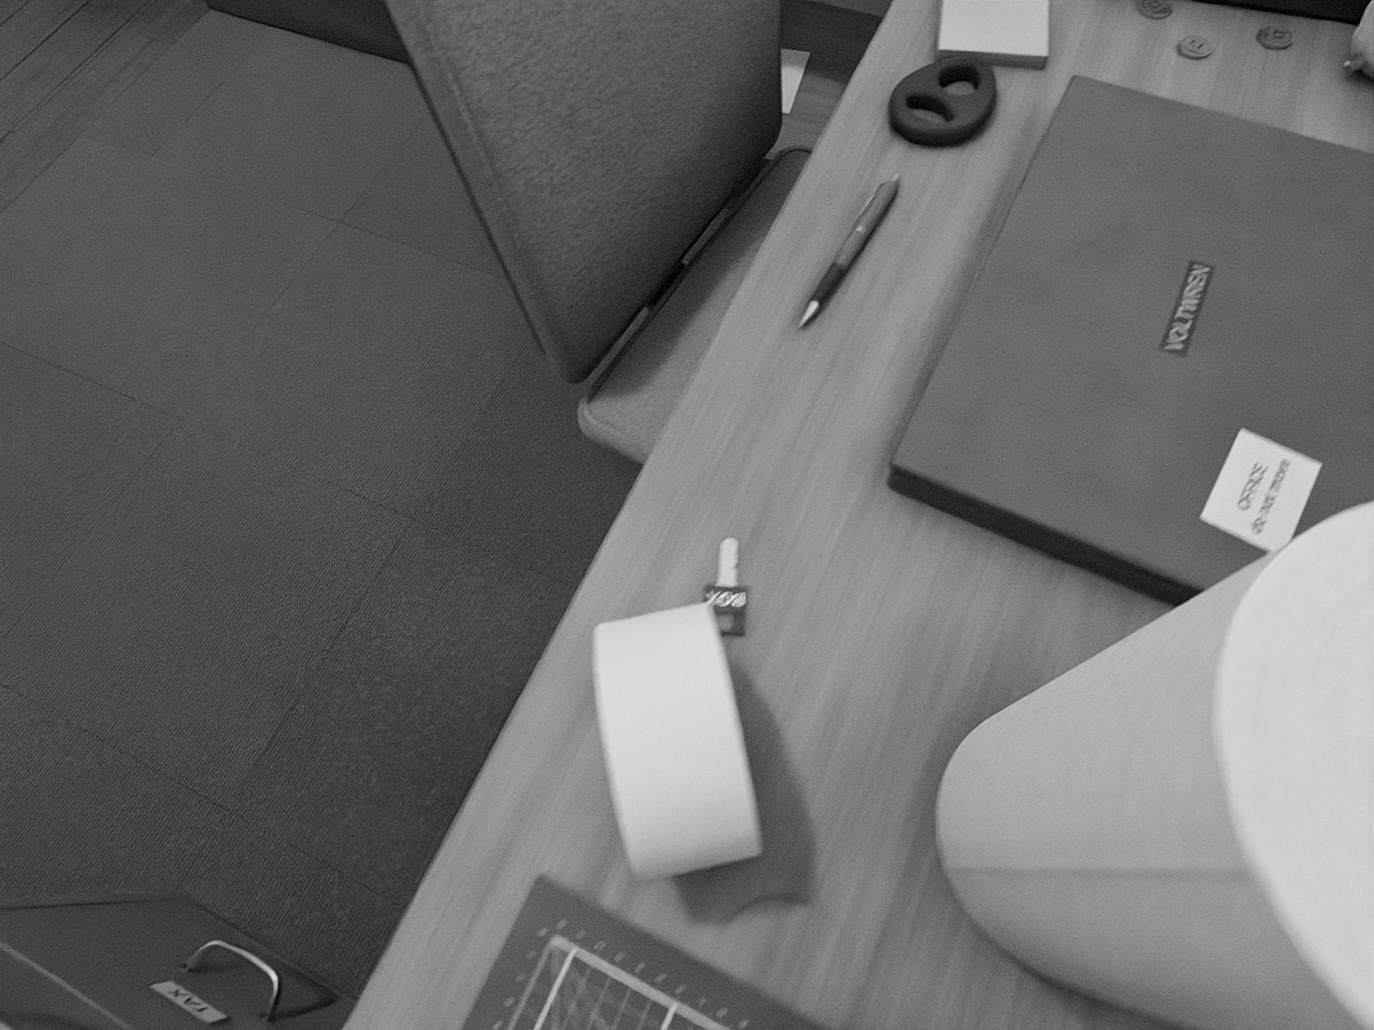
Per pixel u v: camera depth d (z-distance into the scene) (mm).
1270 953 148
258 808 1102
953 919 345
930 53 569
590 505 1265
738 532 425
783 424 451
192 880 1068
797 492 433
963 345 433
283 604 1225
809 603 407
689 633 303
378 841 1075
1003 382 422
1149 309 436
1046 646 391
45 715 1174
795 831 363
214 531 1284
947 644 394
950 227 503
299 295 1477
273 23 1788
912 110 547
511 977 343
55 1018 649
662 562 421
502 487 1287
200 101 1715
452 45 483
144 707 1170
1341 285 435
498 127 539
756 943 346
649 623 316
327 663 1182
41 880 1079
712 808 280
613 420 793
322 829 1086
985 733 332
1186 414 408
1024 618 397
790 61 1339
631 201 704
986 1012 330
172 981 801
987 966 337
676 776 278
